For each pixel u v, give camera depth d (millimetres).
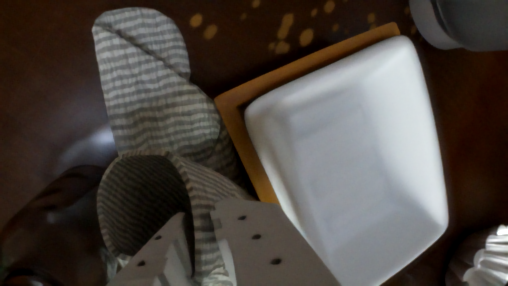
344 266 153
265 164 113
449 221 228
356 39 130
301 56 162
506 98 231
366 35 131
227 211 77
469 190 230
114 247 81
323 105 145
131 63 122
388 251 153
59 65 125
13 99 120
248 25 150
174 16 138
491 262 250
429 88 195
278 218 68
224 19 146
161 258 63
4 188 124
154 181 113
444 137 208
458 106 209
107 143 138
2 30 112
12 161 124
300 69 124
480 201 240
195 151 148
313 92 117
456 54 200
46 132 128
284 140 140
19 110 122
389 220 166
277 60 158
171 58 137
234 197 115
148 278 57
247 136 121
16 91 120
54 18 120
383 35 134
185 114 138
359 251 157
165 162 98
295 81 111
